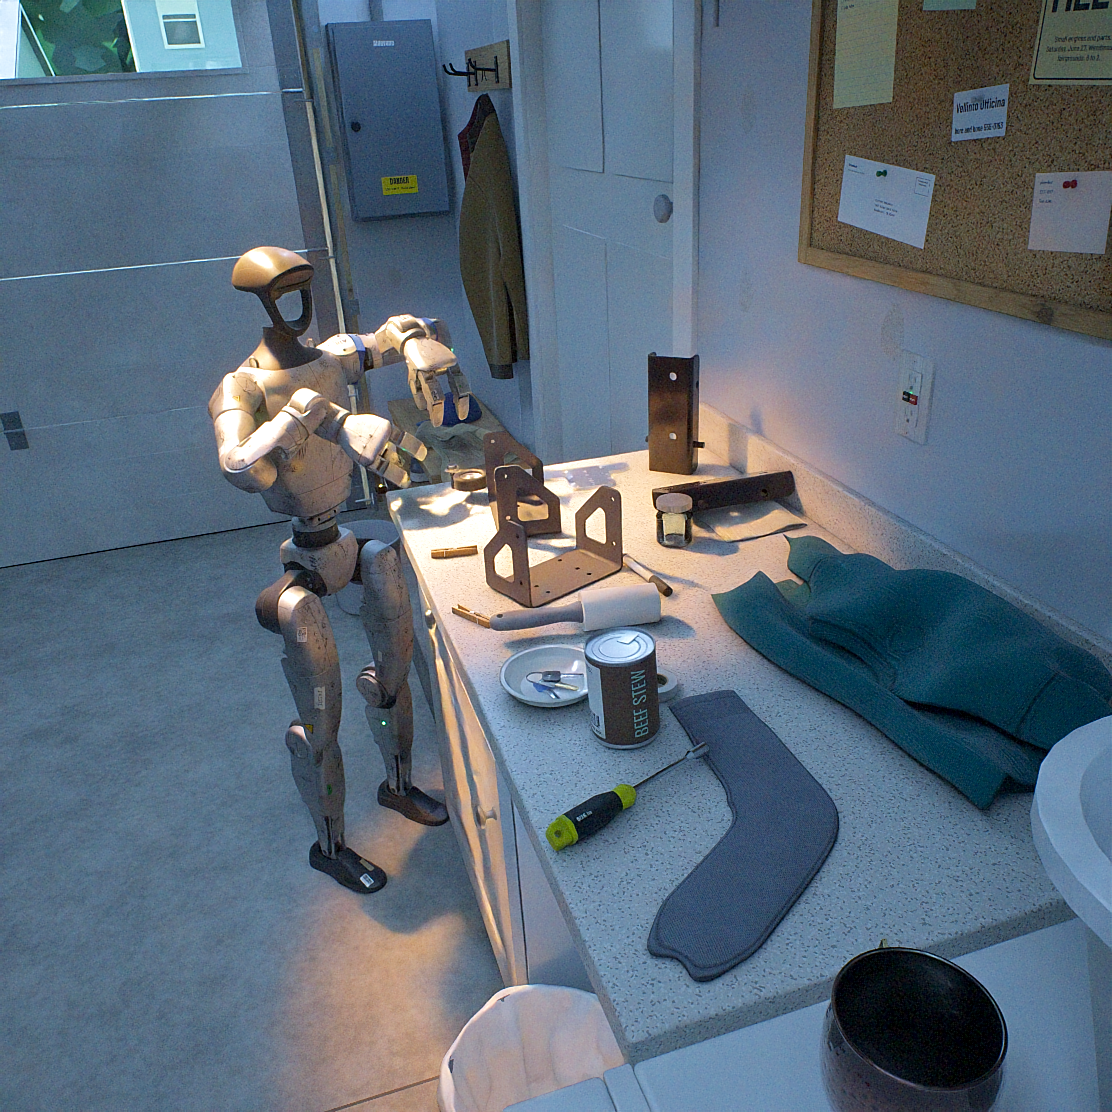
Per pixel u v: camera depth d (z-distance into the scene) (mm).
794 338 1516
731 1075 593
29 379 3463
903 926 789
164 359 3574
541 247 2782
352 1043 1741
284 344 1718
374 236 3673
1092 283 947
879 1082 492
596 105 2254
